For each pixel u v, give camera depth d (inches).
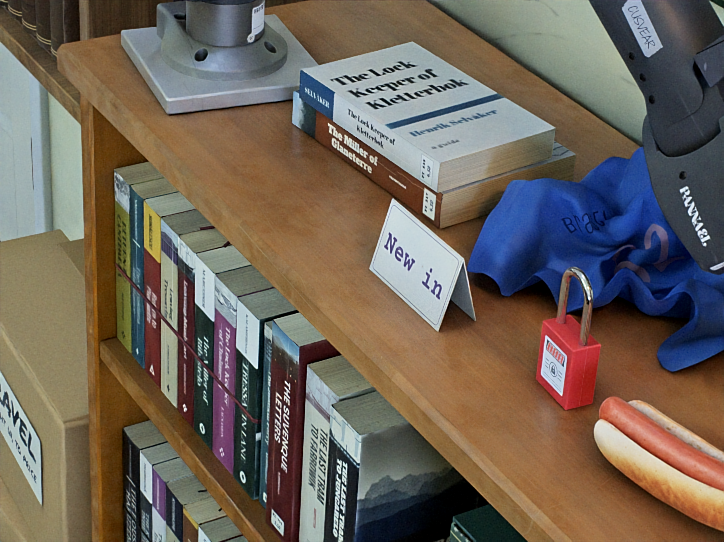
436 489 54.93
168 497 67.88
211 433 62.40
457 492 55.49
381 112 54.90
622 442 43.03
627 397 46.66
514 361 47.78
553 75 63.72
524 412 45.85
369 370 48.04
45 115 109.53
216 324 59.87
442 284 48.63
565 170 55.52
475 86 56.80
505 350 48.20
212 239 61.00
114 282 67.23
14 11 82.09
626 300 50.67
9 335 78.70
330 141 57.11
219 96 59.09
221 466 62.00
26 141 114.51
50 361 77.17
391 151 54.18
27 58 79.66
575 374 45.50
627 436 43.44
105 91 60.22
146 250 63.79
